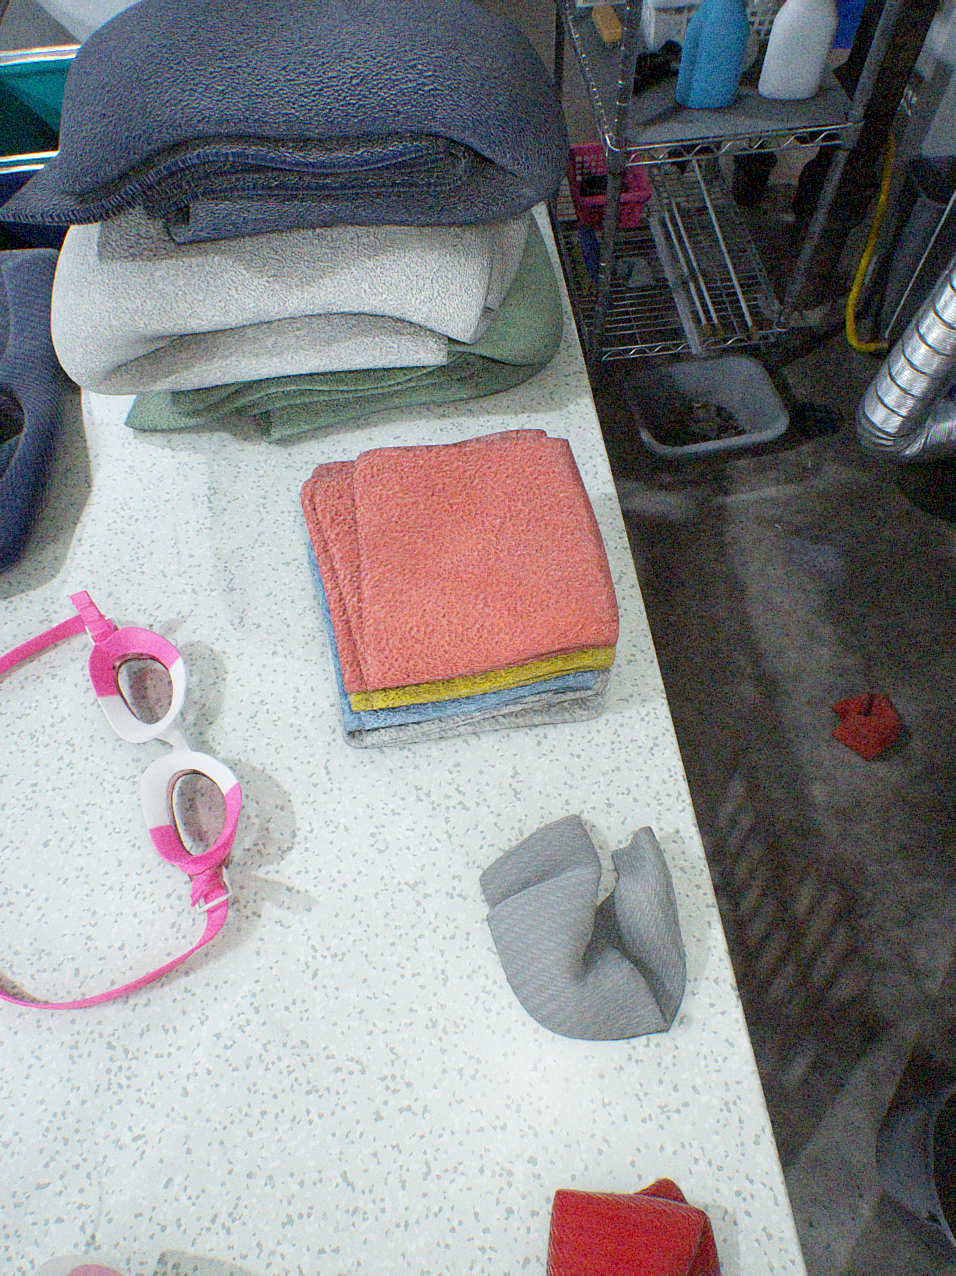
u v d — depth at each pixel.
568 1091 0.370
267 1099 0.373
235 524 0.532
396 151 0.414
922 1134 0.952
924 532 1.585
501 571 0.413
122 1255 0.347
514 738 0.453
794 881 1.280
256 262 0.461
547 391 0.578
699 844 0.421
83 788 0.449
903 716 1.404
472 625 0.399
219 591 0.508
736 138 1.323
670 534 1.606
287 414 0.554
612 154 1.327
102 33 0.449
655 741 0.449
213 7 0.442
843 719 1.400
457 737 0.455
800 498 1.636
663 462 1.673
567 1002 0.365
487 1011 0.387
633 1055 0.376
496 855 0.422
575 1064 0.375
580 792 0.437
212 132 0.398
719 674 1.457
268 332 0.494
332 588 0.420
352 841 0.429
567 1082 0.372
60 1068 0.383
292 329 0.495
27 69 1.013
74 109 0.426
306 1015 0.389
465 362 0.563
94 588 0.513
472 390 0.568
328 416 0.555
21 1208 0.357
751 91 1.379
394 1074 0.376
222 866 0.416
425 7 0.453
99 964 0.404
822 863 1.291
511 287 0.546
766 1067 1.159
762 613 1.513
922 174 1.666
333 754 0.453
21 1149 0.368
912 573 1.541
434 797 0.439
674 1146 0.358
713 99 1.342
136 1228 0.352
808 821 1.324
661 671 1.464
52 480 0.538
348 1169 0.359
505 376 0.571
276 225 0.429
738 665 1.464
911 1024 1.178
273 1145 0.364
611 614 0.406
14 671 0.486
